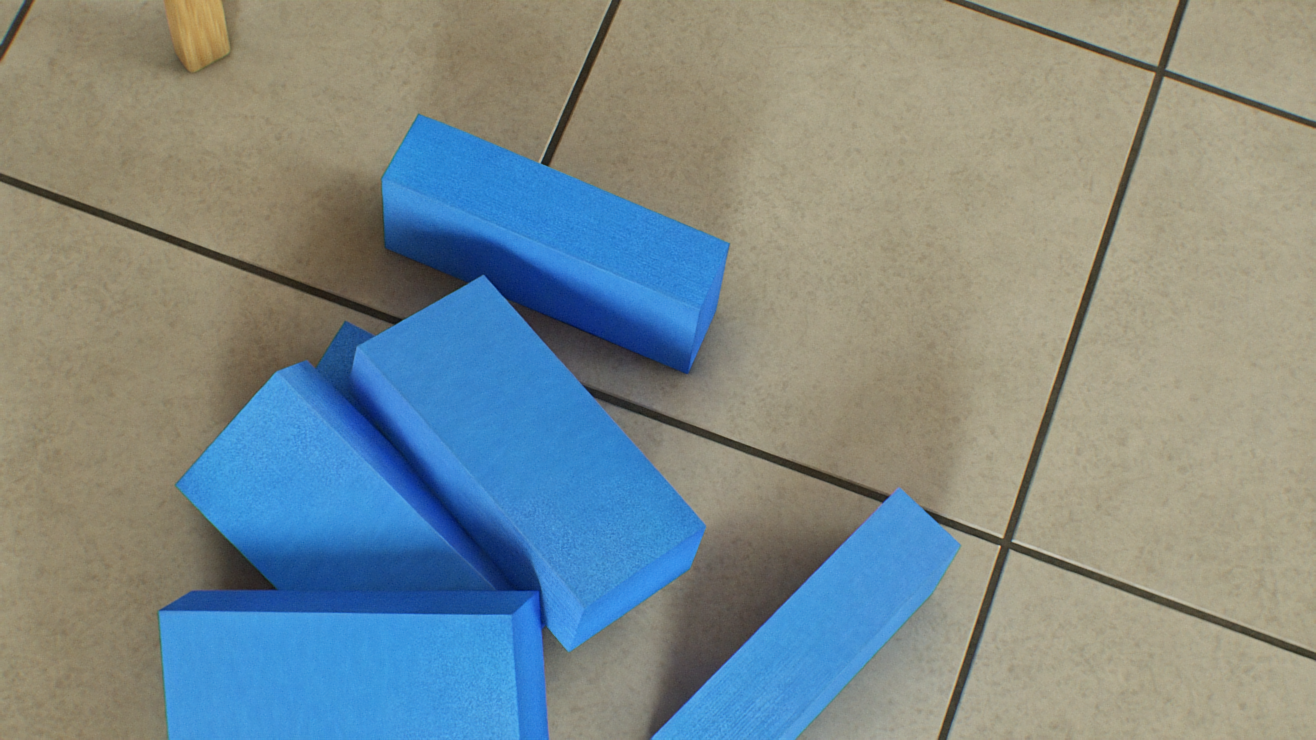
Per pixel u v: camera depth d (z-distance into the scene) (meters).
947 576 1.440
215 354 1.465
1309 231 1.542
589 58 1.559
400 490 1.338
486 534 1.344
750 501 1.450
